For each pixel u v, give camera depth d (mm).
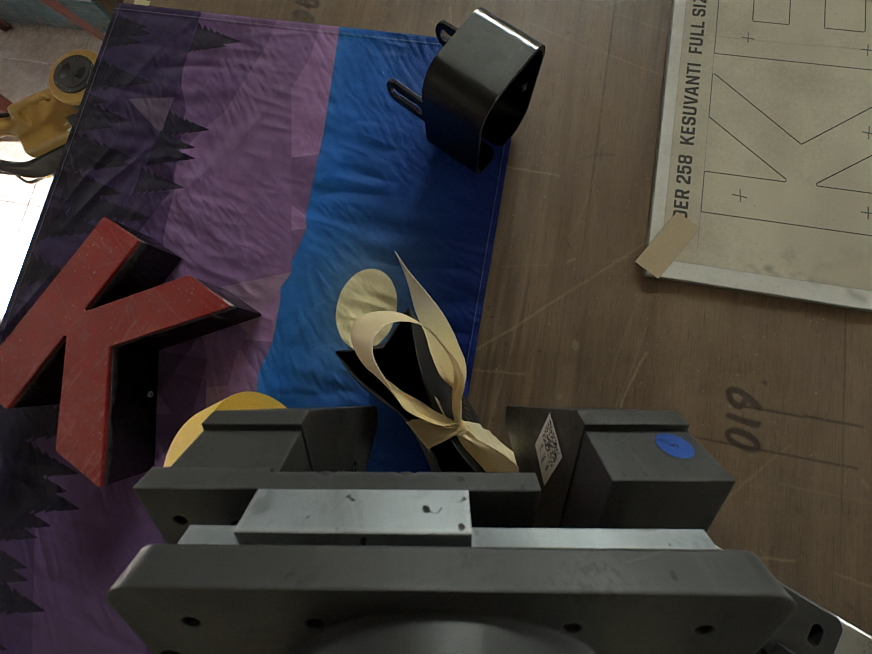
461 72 205
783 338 245
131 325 230
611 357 250
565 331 254
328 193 280
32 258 286
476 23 209
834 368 240
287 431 79
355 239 273
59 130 850
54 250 286
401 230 272
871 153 256
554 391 248
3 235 1200
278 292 270
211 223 282
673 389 244
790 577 223
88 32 1308
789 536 227
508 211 270
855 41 270
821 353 242
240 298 271
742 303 250
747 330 247
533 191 272
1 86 1293
